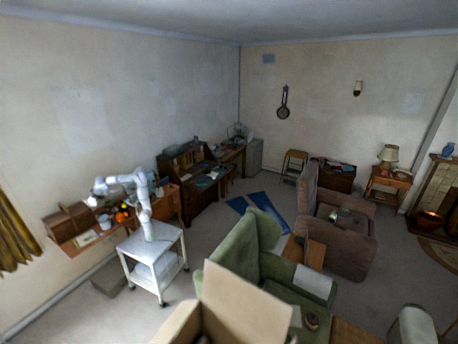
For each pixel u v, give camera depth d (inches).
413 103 111.67
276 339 34.25
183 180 105.12
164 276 79.75
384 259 95.95
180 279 87.86
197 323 44.01
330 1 53.18
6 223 57.33
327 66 126.16
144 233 74.36
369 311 75.85
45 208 69.94
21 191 63.50
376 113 122.08
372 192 133.23
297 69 135.69
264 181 161.14
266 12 63.70
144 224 71.39
